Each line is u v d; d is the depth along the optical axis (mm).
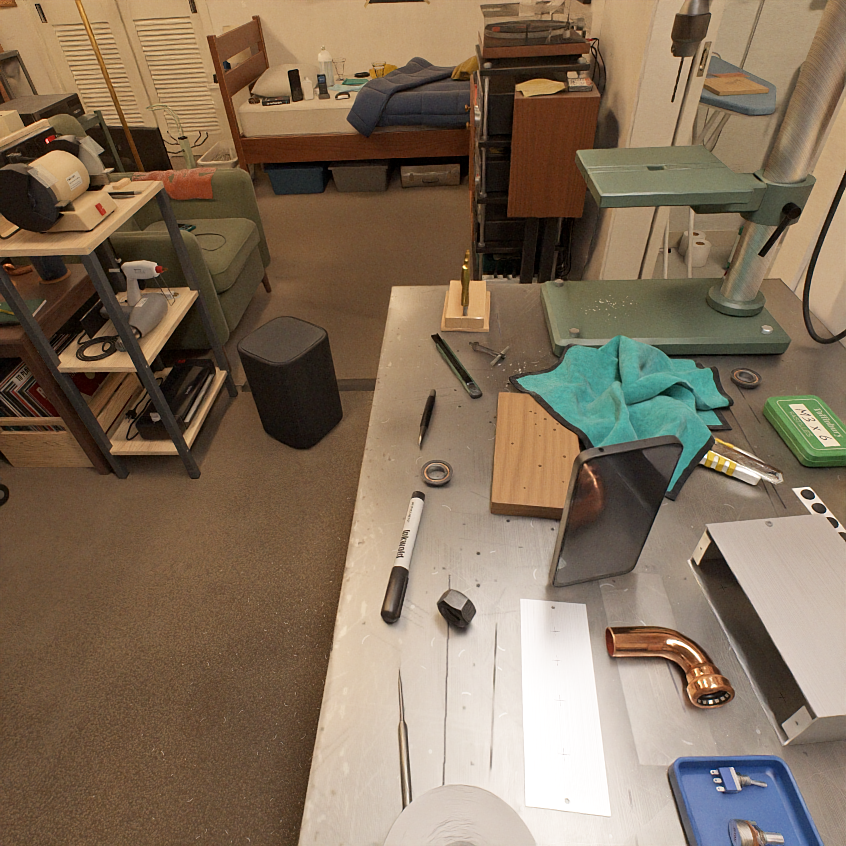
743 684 406
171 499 1703
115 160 2607
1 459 1879
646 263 1848
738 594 457
